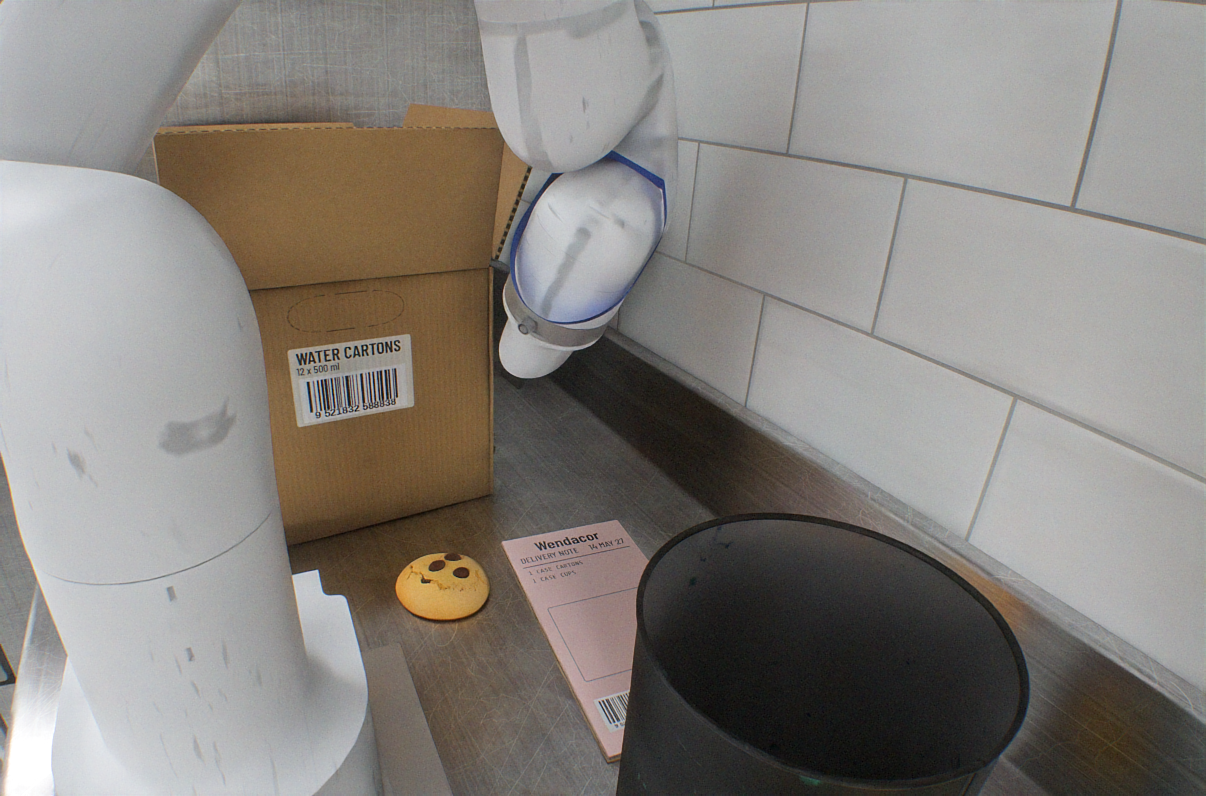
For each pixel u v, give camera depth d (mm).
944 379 392
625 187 406
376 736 338
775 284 501
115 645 196
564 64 324
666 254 614
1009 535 369
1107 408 313
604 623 446
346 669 290
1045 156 319
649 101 380
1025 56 317
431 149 423
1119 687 299
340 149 396
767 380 525
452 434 544
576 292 419
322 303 452
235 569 210
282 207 400
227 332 186
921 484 417
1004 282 350
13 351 156
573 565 499
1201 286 267
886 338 424
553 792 340
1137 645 311
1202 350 271
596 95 337
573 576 488
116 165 266
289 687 246
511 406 752
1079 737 319
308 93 785
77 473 169
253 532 215
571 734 373
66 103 239
